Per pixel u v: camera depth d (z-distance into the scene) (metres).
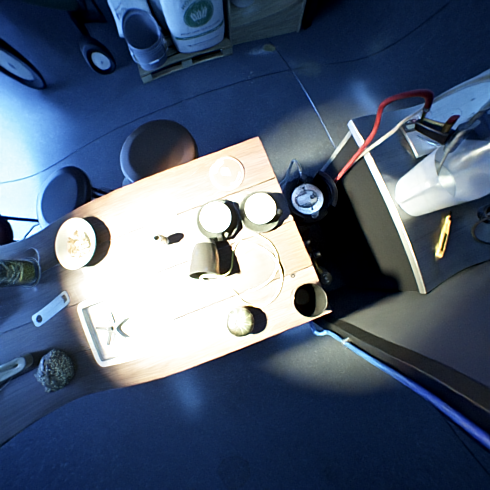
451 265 0.780
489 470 1.503
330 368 1.564
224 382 1.556
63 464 1.494
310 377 1.558
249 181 0.740
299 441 1.501
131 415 1.519
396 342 0.583
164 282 0.707
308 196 1.107
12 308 0.695
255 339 0.689
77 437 1.504
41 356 0.678
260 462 1.482
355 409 1.526
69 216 0.729
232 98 1.777
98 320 0.719
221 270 0.710
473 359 0.396
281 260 0.714
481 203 0.807
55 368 0.636
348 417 1.519
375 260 1.078
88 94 1.803
